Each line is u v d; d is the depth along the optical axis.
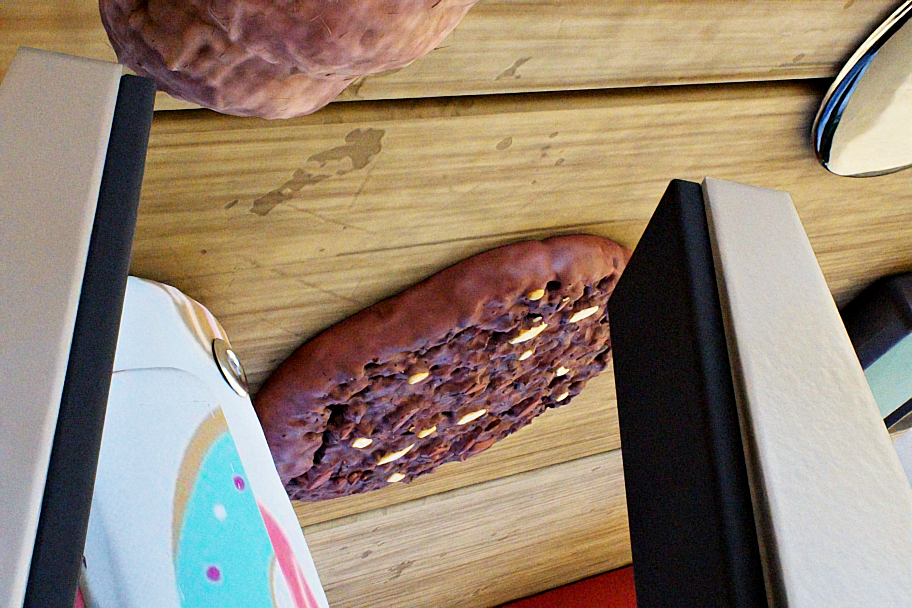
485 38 0.209
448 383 0.292
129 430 0.197
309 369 0.270
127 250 0.074
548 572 0.530
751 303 0.082
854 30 0.258
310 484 0.306
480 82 0.219
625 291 0.093
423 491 0.383
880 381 0.430
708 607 0.073
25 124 0.076
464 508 0.412
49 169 0.075
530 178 0.255
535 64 0.221
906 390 0.455
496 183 0.251
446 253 0.266
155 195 0.208
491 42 0.210
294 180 0.221
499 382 0.300
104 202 0.075
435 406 0.297
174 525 0.193
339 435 0.289
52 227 0.072
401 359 0.275
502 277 0.270
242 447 0.216
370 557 0.413
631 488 0.086
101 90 0.079
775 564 0.071
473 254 0.271
